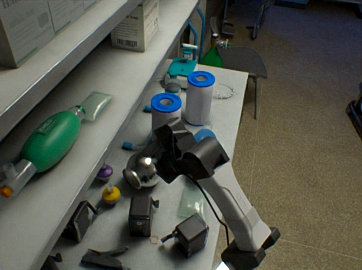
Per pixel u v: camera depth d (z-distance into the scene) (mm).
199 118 1433
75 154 765
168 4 1537
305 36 4376
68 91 959
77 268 951
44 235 602
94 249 999
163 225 1073
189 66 1690
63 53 535
